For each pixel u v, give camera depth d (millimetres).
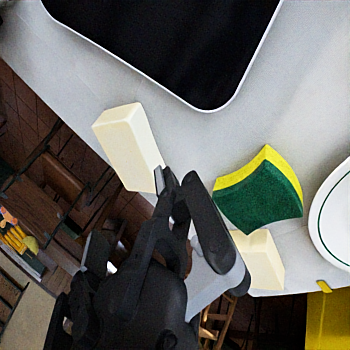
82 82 257
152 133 261
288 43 142
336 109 153
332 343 729
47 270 3633
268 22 126
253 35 135
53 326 123
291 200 195
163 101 223
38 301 3383
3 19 241
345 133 160
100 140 264
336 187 178
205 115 212
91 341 90
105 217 1581
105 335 91
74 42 222
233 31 138
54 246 1289
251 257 283
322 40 130
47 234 996
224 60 153
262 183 198
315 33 130
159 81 188
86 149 1872
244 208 231
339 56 130
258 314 2023
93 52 221
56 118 1772
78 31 189
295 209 200
